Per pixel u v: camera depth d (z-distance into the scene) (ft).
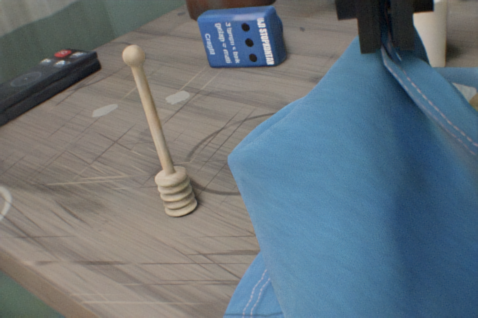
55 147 2.013
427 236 0.937
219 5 2.560
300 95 1.942
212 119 1.939
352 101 0.911
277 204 0.946
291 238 0.936
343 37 2.219
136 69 1.428
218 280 1.351
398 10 0.813
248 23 2.090
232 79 2.137
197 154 1.791
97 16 2.682
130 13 2.769
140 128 1.993
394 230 0.906
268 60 2.126
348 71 0.922
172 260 1.438
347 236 0.901
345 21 2.329
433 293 0.937
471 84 1.107
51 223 1.666
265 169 0.946
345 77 0.923
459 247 0.957
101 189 1.750
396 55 0.865
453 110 0.833
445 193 0.953
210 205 1.578
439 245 0.946
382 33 0.864
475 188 0.944
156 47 2.526
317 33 2.296
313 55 2.153
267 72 2.123
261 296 1.265
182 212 1.556
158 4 2.842
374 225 0.900
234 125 1.879
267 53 2.115
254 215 0.989
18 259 1.573
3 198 1.825
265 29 2.078
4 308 1.973
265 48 2.109
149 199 1.659
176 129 1.937
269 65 2.137
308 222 0.920
